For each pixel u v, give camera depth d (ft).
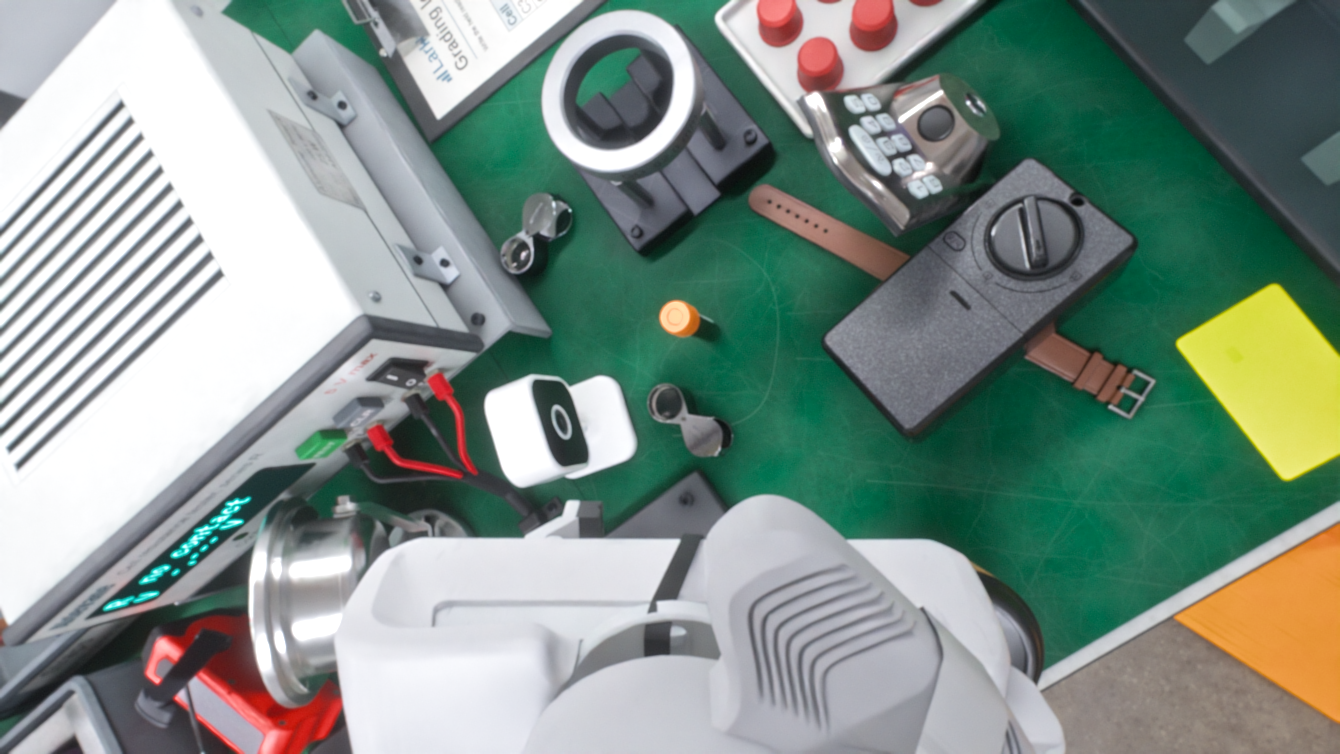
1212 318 1.200
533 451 1.180
